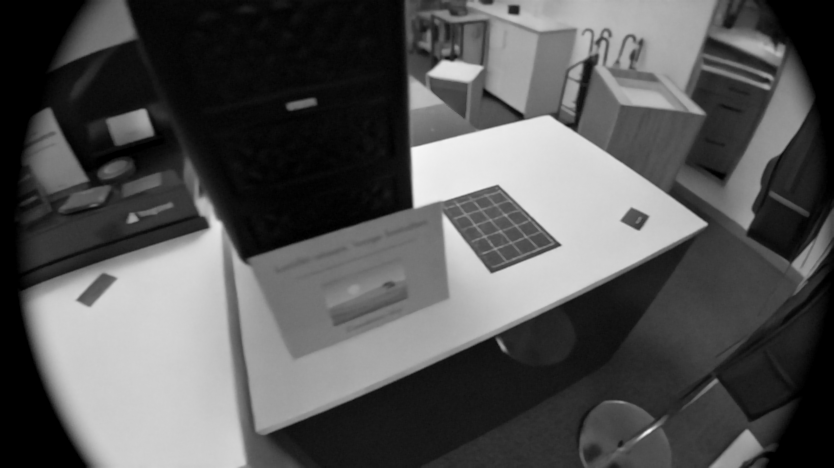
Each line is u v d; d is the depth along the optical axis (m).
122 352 0.614
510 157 1.240
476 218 1.004
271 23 0.495
